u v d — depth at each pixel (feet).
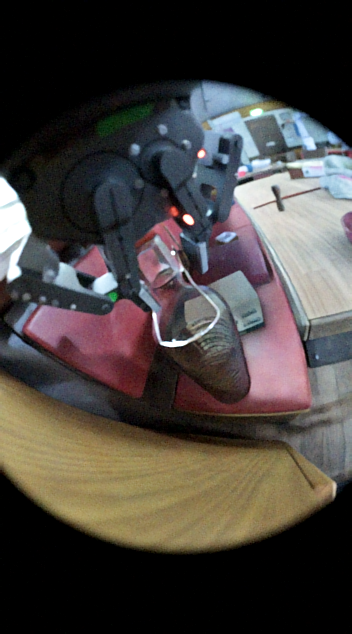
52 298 0.183
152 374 1.634
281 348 1.167
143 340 1.472
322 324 0.348
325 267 0.430
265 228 0.812
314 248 0.510
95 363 0.997
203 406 1.209
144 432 0.895
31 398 0.389
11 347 0.634
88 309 0.249
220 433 2.059
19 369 0.650
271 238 0.714
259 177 6.839
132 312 1.421
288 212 0.809
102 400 1.131
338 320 0.321
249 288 1.233
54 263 0.172
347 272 0.362
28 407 0.267
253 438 1.767
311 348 2.073
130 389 1.204
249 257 1.916
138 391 1.271
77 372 0.958
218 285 1.469
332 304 0.348
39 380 0.750
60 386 0.869
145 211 0.193
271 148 8.403
